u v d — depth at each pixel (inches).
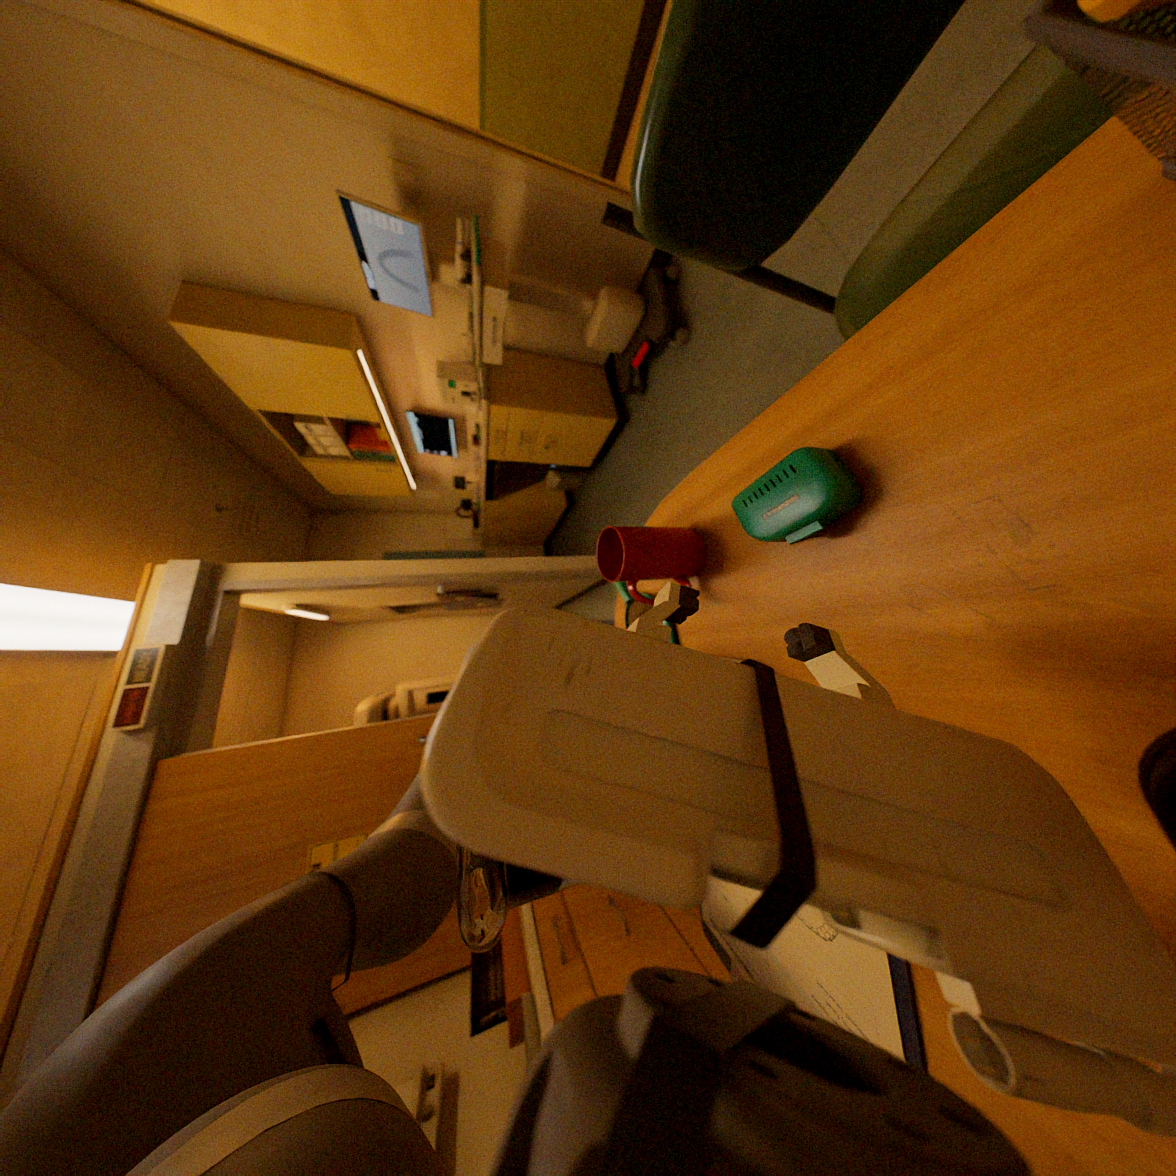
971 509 6.57
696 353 58.97
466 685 3.23
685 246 15.85
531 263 62.86
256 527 108.44
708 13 9.98
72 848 43.66
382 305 67.38
